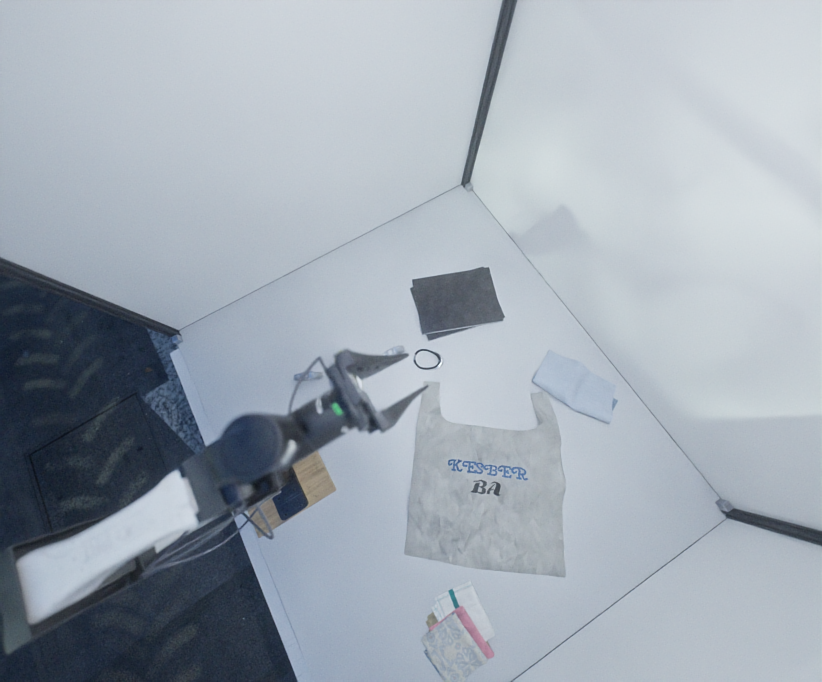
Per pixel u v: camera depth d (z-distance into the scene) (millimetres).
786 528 559
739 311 464
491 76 624
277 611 649
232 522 1357
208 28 370
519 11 525
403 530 681
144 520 296
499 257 857
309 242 795
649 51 403
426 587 651
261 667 1215
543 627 628
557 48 502
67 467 1439
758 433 533
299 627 638
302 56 444
